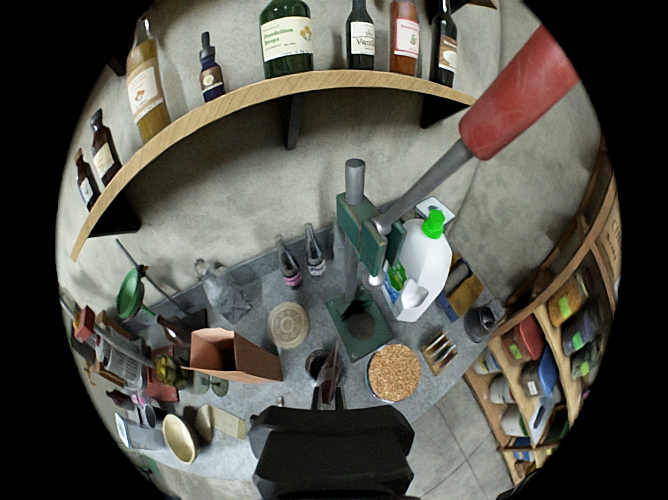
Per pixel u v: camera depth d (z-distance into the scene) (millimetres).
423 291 437
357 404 351
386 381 257
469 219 1035
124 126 107
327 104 346
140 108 81
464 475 369
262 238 510
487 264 963
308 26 137
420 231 338
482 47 284
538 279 466
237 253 496
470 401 797
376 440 68
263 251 543
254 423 80
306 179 457
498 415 570
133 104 67
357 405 349
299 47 152
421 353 415
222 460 200
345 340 448
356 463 51
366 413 92
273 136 343
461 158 83
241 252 501
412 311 425
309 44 159
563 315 237
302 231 569
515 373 500
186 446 174
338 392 142
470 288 463
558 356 203
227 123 272
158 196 261
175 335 321
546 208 443
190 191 311
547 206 434
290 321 492
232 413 310
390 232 222
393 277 448
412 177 641
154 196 253
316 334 472
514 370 514
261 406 338
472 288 462
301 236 574
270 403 347
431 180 113
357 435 74
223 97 120
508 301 779
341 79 162
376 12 202
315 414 92
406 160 569
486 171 784
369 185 573
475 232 1012
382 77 175
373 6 188
